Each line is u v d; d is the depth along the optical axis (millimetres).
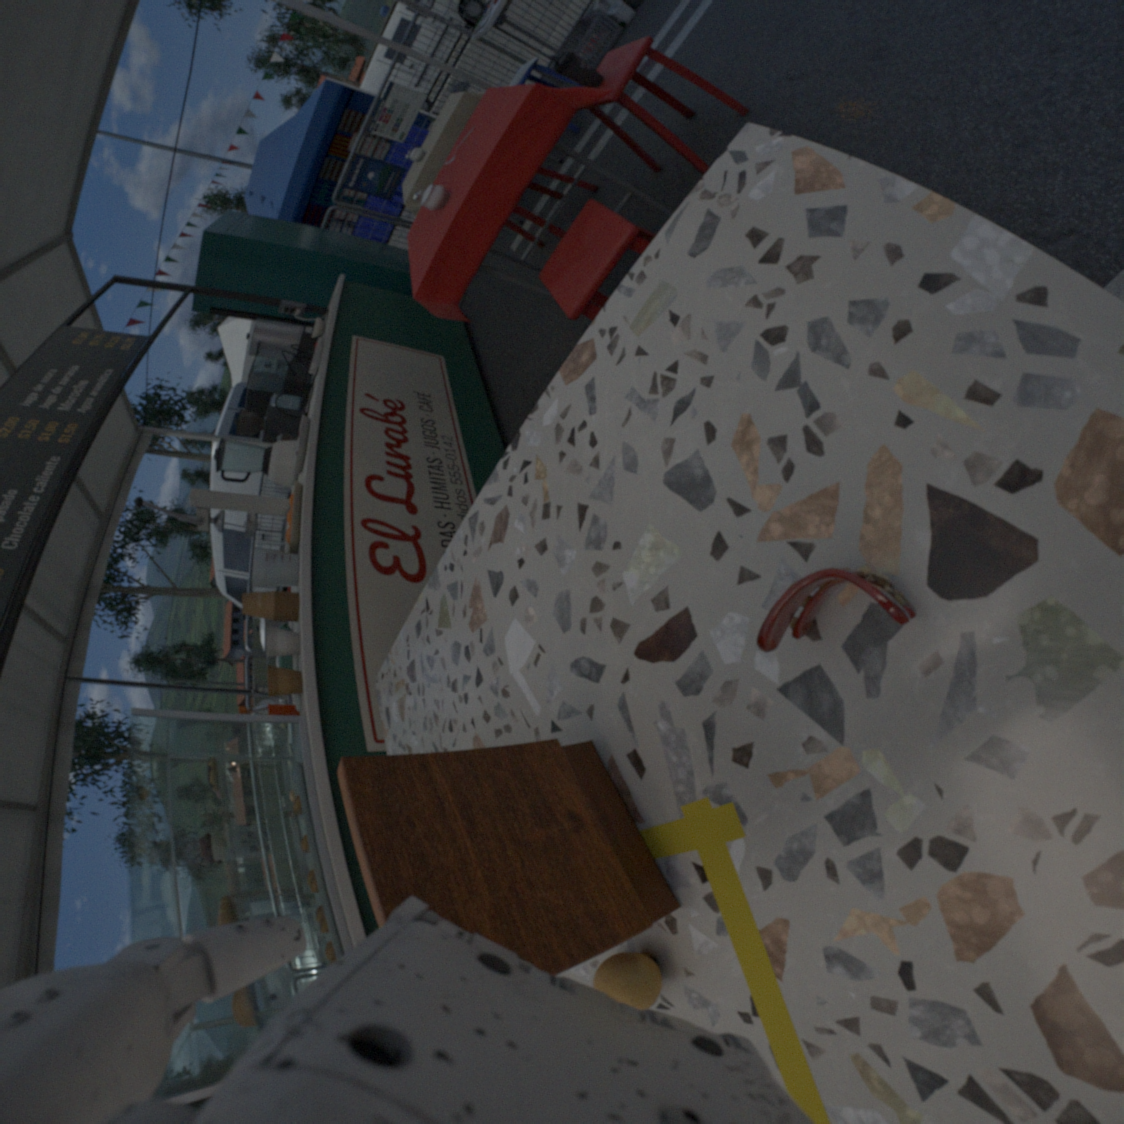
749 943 168
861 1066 101
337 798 857
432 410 1915
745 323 216
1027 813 90
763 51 928
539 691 343
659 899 207
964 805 110
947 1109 72
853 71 700
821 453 182
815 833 159
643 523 272
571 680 313
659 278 271
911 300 140
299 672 1015
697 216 242
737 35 1007
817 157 167
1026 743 96
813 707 174
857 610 164
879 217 145
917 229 131
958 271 120
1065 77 348
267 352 2042
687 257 250
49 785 1518
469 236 1059
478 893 163
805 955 142
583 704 300
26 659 1600
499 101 927
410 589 1326
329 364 1745
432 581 538
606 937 167
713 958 182
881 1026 102
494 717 395
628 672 270
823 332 179
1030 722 97
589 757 275
